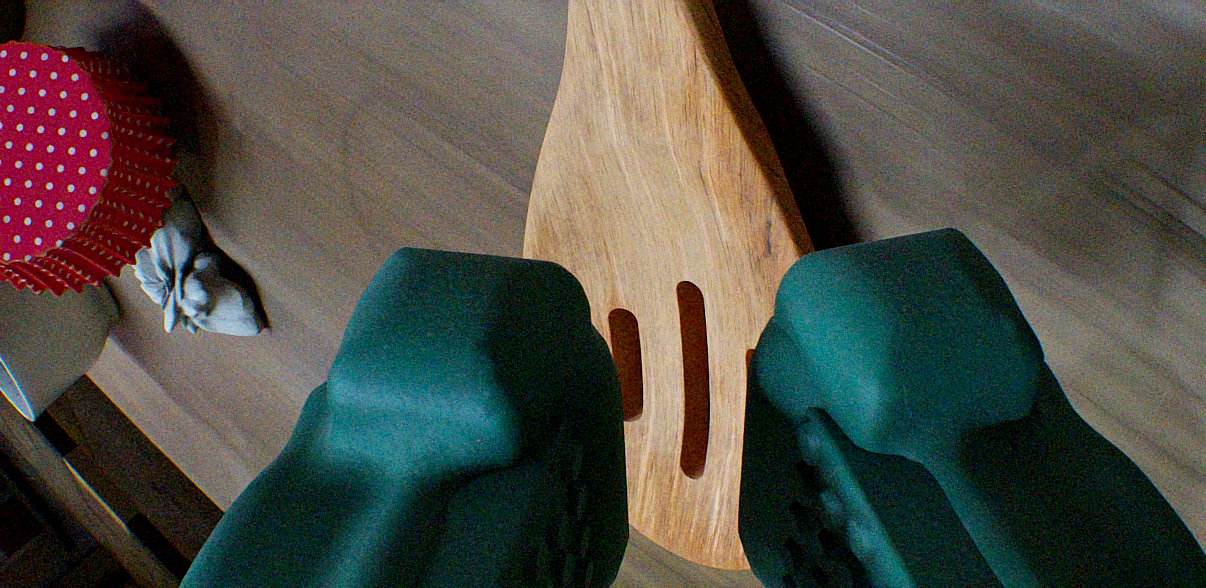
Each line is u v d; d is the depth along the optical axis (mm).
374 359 60
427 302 62
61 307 360
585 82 135
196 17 217
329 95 201
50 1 266
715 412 165
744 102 125
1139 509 56
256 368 320
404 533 56
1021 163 116
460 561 55
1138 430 126
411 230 211
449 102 178
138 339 396
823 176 137
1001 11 107
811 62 127
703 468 174
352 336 62
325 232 235
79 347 368
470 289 63
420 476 60
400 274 65
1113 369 124
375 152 202
